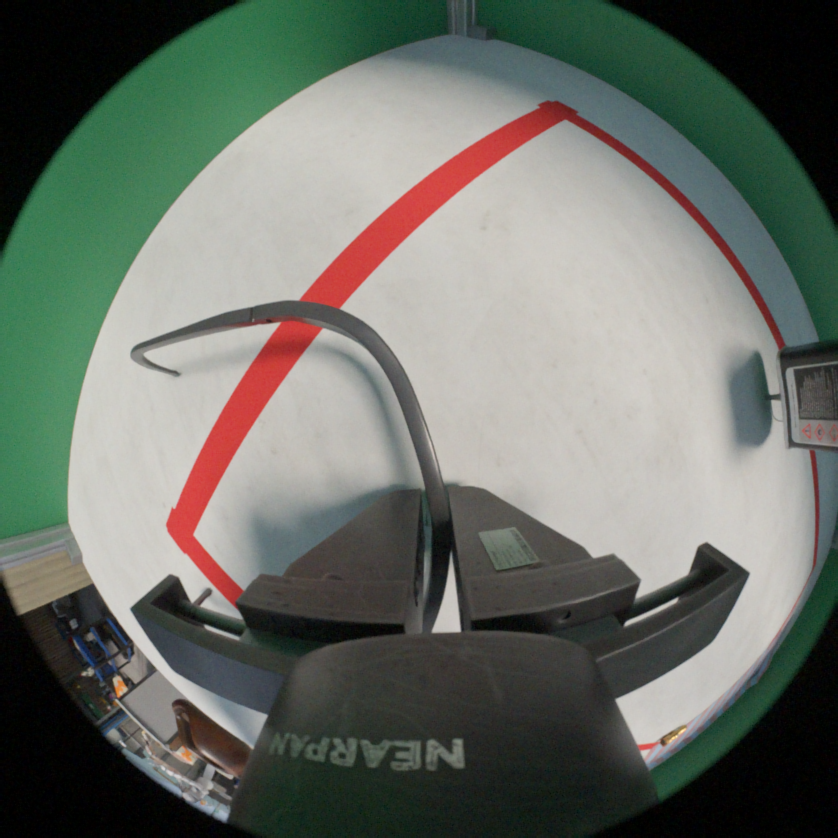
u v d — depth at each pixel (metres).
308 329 0.146
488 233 0.140
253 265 0.149
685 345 0.132
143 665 1.235
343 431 0.145
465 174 0.140
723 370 0.129
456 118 0.141
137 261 0.160
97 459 0.163
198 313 0.152
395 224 0.143
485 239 0.140
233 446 0.149
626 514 0.135
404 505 0.110
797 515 0.113
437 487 0.097
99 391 0.163
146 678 0.720
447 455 0.141
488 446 0.140
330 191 0.146
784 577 0.110
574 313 0.137
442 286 0.141
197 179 0.156
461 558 0.072
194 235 0.154
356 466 0.144
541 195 0.138
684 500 0.132
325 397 0.145
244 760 0.395
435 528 0.098
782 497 0.119
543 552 0.070
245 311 0.096
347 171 0.145
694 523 0.130
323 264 0.146
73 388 0.154
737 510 0.126
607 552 0.135
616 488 0.135
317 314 0.097
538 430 0.139
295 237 0.147
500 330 0.140
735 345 0.127
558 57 0.127
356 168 0.145
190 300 0.153
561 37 0.085
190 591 0.154
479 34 0.126
